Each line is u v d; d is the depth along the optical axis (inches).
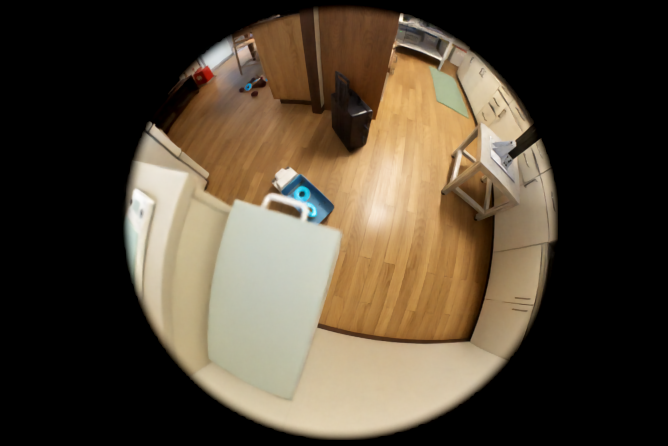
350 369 18.99
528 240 22.26
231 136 46.91
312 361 19.18
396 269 38.73
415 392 12.86
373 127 47.43
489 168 24.85
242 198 41.90
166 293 5.71
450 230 40.93
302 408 8.79
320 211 38.33
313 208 37.09
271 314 9.92
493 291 30.51
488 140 26.82
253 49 50.71
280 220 11.31
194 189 7.72
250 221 11.26
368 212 41.55
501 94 28.70
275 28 18.26
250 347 9.17
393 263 39.03
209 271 10.76
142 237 5.20
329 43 23.72
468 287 37.43
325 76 34.99
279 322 9.81
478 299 36.46
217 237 11.40
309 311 10.07
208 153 45.59
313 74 32.61
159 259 5.61
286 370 8.87
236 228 11.13
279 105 49.79
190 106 54.81
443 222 41.37
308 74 32.73
